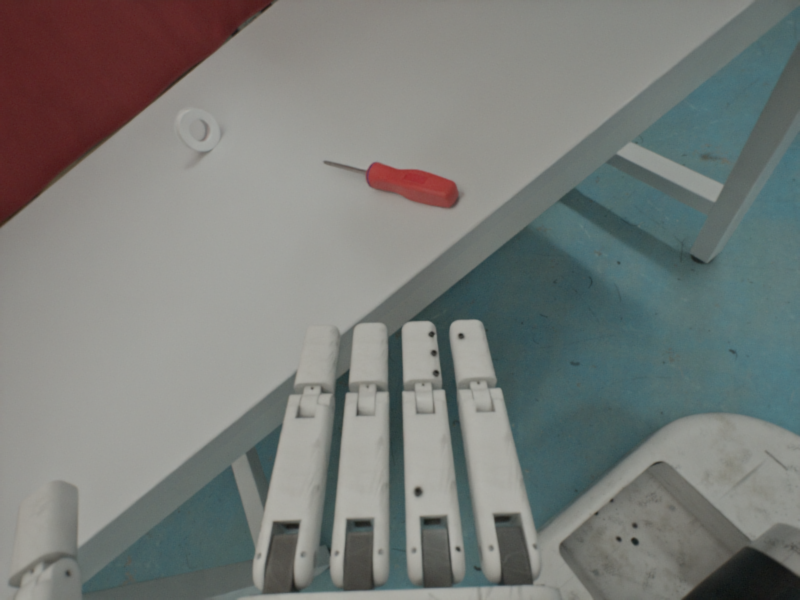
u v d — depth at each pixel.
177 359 0.378
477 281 1.204
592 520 0.658
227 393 0.334
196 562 1.130
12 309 0.561
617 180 1.181
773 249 0.936
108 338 0.438
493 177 0.332
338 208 0.390
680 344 0.918
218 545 1.128
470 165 0.348
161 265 0.465
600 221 1.140
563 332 1.034
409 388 0.136
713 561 0.582
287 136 0.491
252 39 0.689
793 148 1.027
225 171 0.510
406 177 0.340
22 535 0.115
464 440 0.122
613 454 0.869
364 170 0.376
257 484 0.929
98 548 0.355
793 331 0.848
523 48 0.395
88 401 0.400
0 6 0.567
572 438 0.914
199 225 0.474
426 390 0.131
